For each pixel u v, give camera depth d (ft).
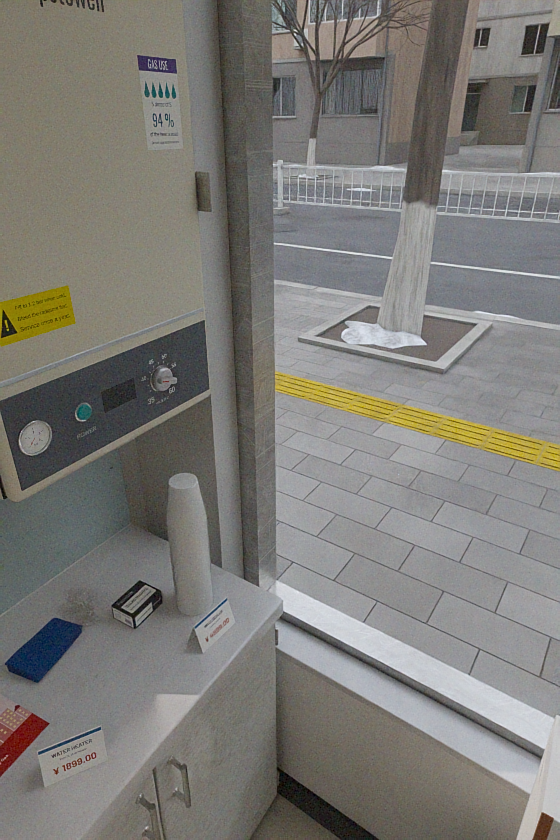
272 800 4.832
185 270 2.889
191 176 2.758
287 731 4.846
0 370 2.185
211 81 3.021
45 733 3.010
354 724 4.267
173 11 2.436
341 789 4.719
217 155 3.198
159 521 4.685
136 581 3.964
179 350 3.000
